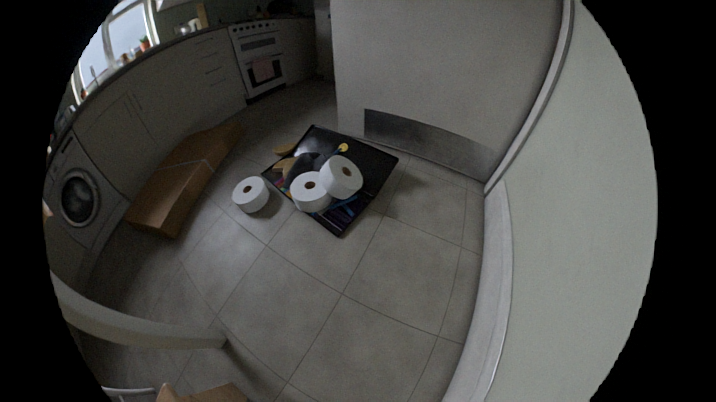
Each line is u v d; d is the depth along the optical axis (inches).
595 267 3.08
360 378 11.75
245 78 47.63
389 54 19.19
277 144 35.60
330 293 17.40
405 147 30.87
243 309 15.77
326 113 44.48
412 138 28.65
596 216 3.85
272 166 30.28
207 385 9.02
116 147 17.63
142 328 4.60
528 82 11.34
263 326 14.82
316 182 23.46
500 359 7.44
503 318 9.92
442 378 10.75
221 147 32.92
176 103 30.76
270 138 37.66
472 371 8.90
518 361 5.65
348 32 18.54
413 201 24.70
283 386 10.87
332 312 16.12
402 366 12.24
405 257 19.63
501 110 16.55
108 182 17.48
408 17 13.64
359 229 22.20
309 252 20.41
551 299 5.97
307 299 16.96
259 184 24.34
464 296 15.98
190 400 4.28
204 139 34.43
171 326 7.69
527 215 12.63
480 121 19.70
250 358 12.38
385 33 16.80
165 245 20.20
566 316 3.96
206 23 23.55
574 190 6.41
